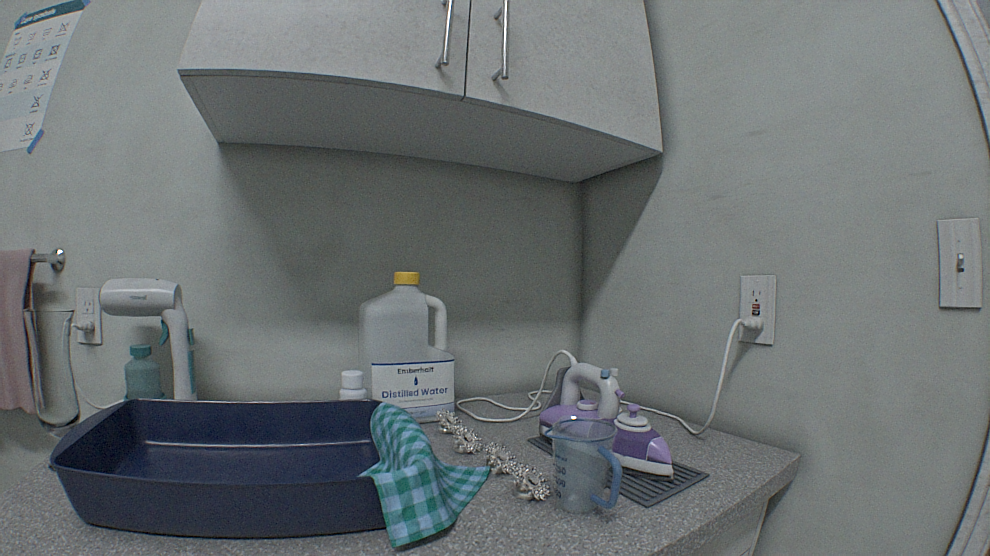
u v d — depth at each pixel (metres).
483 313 0.901
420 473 0.344
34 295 0.434
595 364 0.961
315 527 0.302
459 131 0.684
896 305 0.352
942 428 0.261
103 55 0.475
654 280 0.795
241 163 0.664
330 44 0.455
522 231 0.944
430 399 0.680
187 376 0.528
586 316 1.001
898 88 0.309
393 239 0.810
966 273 0.247
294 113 0.563
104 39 0.467
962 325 0.253
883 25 0.298
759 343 0.564
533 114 0.606
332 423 0.539
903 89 0.302
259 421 0.489
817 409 0.456
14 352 0.355
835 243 0.443
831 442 0.424
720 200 0.641
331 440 0.533
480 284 0.897
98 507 0.196
